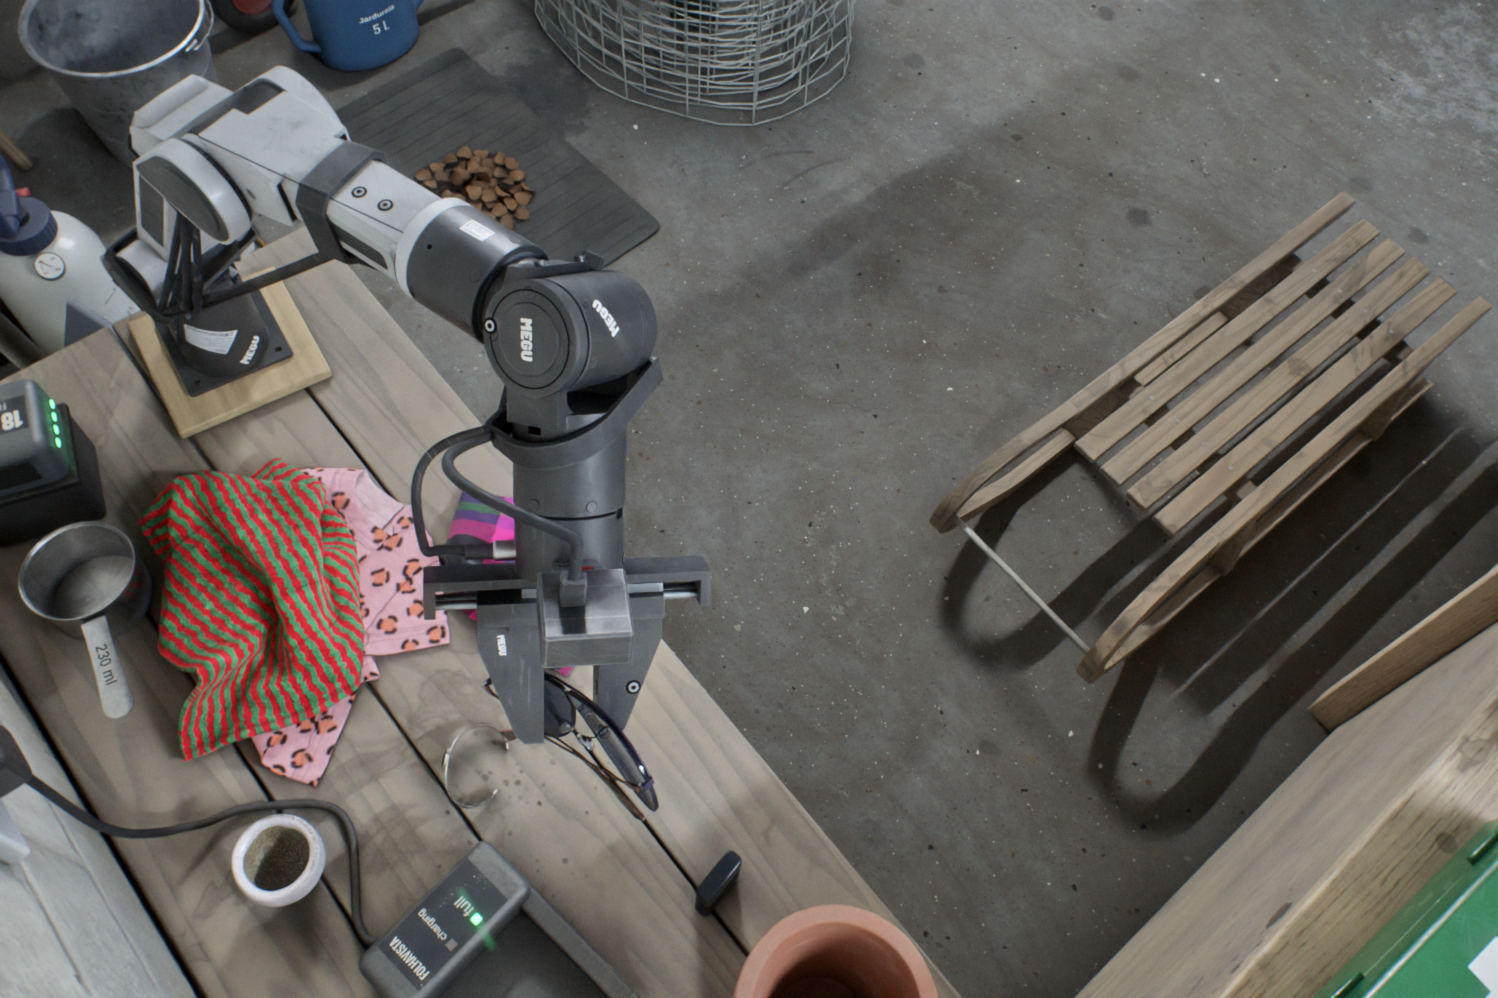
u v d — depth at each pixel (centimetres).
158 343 105.9
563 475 61.1
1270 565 196.4
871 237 223.6
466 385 201.5
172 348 105.3
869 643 184.6
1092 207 231.2
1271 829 148.1
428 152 224.8
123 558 97.0
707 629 183.7
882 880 167.7
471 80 234.4
